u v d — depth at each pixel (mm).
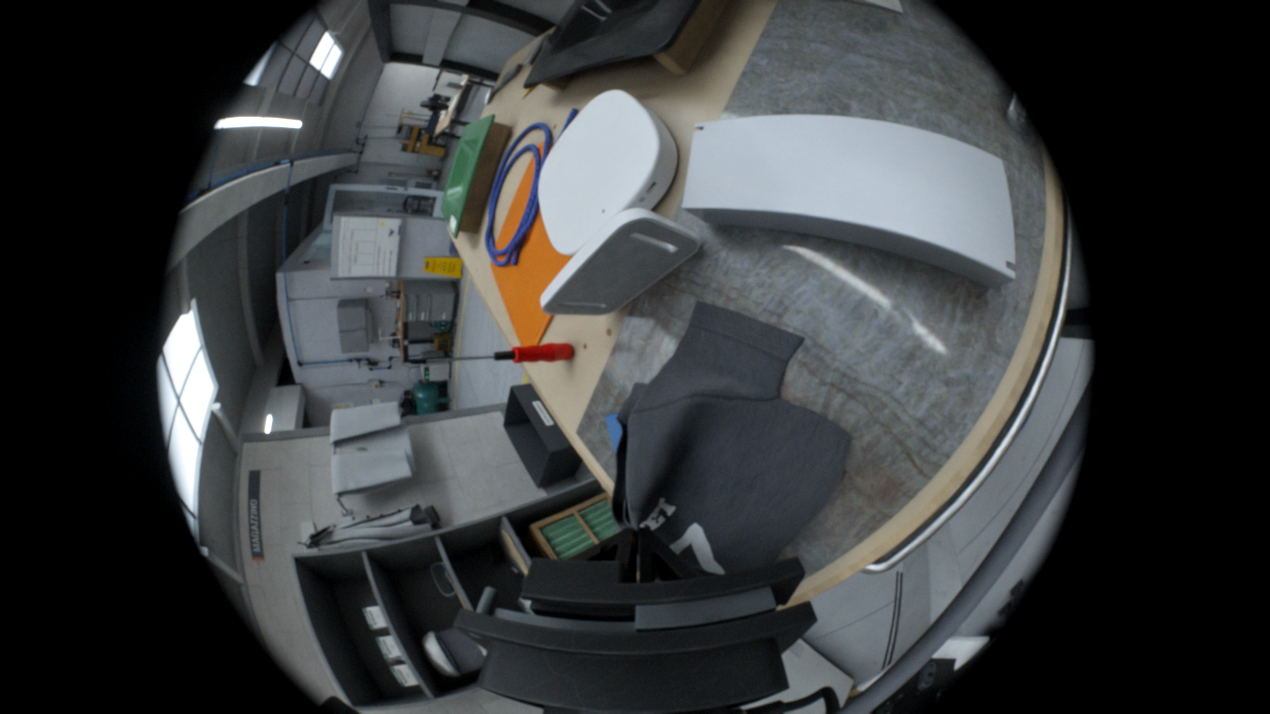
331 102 2304
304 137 2085
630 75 208
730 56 135
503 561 1166
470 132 478
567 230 240
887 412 106
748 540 114
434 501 1259
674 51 144
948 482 74
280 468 710
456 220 475
